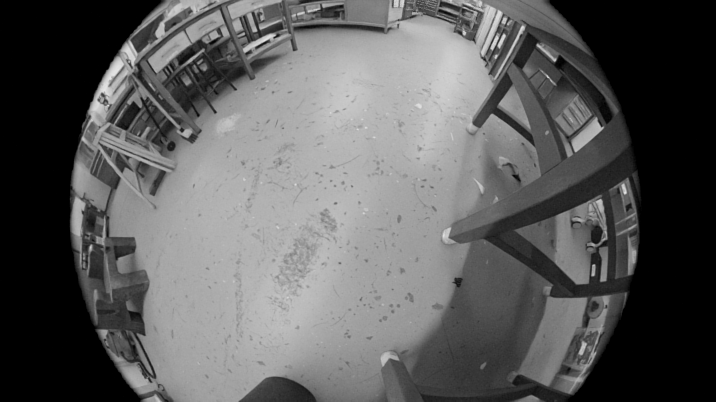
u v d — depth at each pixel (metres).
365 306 0.530
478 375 0.389
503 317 0.476
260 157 0.724
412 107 0.824
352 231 0.613
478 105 0.878
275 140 0.754
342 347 0.481
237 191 0.670
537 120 0.199
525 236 0.587
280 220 0.627
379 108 0.814
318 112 0.809
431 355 0.457
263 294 0.538
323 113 0.805
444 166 0.699
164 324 0.419
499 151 0.745
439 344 0.470
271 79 0.975
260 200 0.654
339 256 0.586
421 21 2.016
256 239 0.603
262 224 0.622
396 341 0.485
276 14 2.375
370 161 0.704
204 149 0.772
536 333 0.404
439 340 0.476
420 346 0.473
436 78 0.962
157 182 0.688
